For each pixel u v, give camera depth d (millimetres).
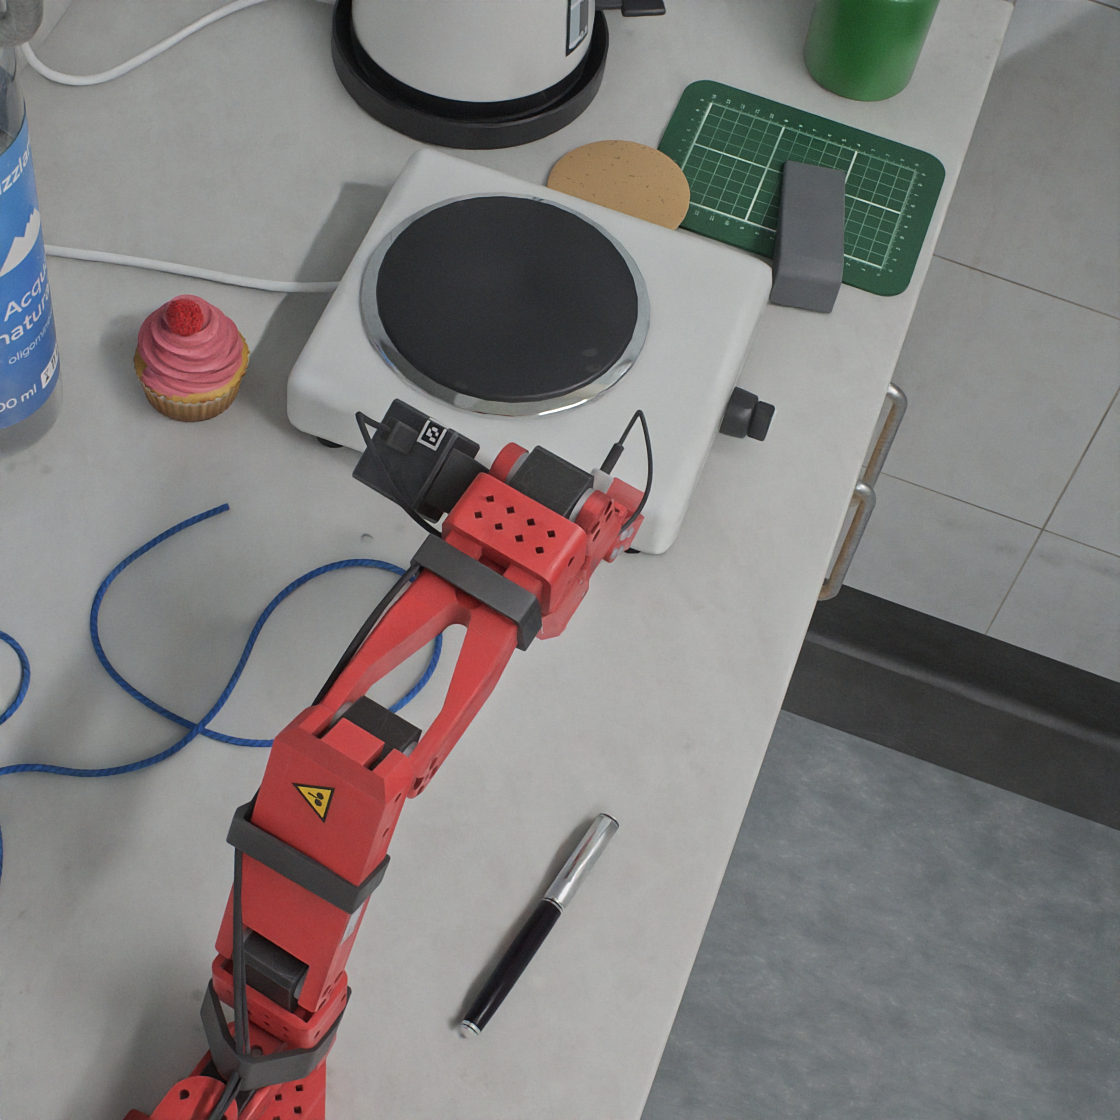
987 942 2065
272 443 1195
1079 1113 1979
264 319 1241
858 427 1246
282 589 1144
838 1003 2014
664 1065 1962
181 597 1135
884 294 1300
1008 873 2108
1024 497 1939
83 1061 993
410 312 1164
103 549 1145
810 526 1204
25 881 1038
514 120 1320
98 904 1036
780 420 1243
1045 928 2079
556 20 1282
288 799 830
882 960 2043
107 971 1018
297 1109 980
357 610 1142
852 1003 2015
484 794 1092
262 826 845
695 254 1222
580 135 1348
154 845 1056
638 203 1308
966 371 1831
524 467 889
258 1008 907
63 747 1080
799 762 2150
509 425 1142
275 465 1187
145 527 1156
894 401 1367
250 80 1344
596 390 1155
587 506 884
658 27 1410
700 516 1200
